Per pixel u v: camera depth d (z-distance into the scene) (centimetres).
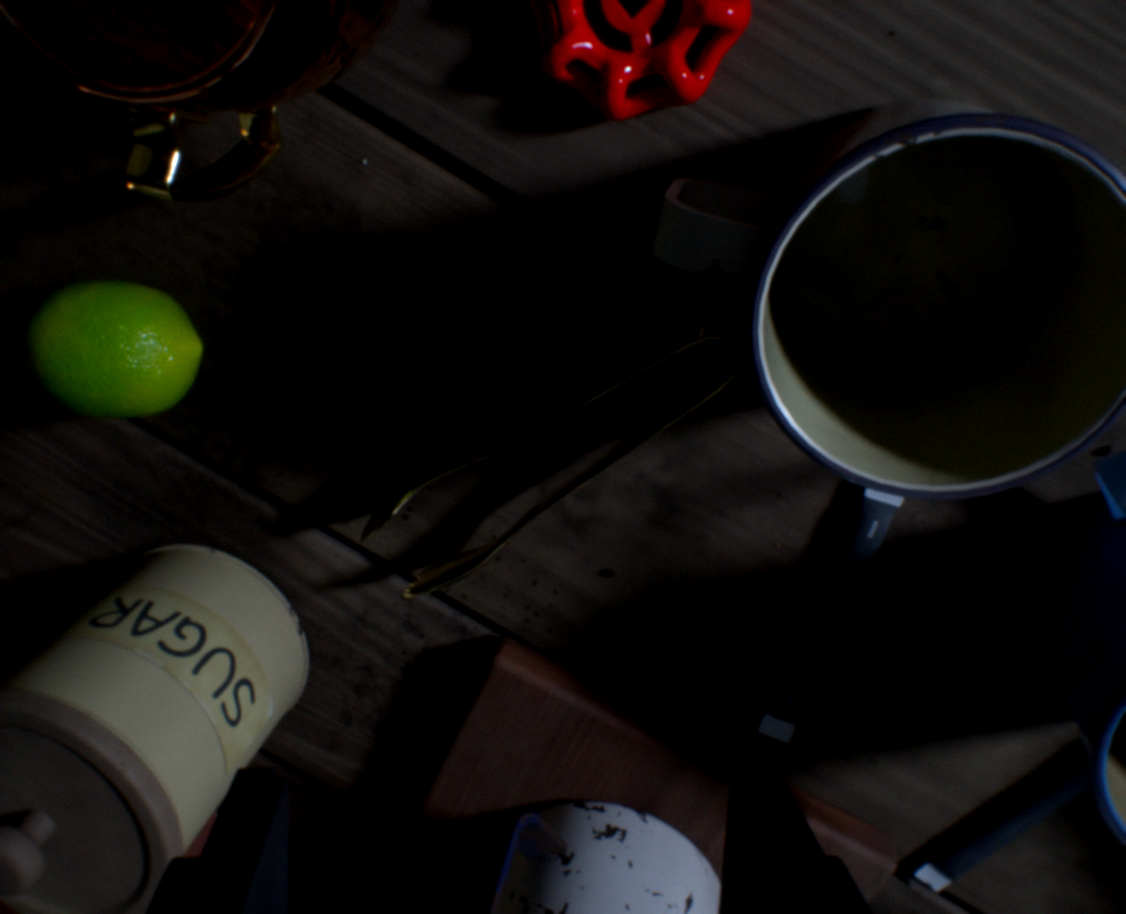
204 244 34.9
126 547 41.1
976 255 29.1
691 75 27.7
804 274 30.4
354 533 38.4
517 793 39.3
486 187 32.9
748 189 28.2
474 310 33.6
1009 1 26.8
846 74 28.3
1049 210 28.2
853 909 12.3
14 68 32.7
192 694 34.3
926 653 35.0
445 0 29.9
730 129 29.6
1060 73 27.2
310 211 33.5
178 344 33.8
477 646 39.3
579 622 37.7
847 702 36.5
